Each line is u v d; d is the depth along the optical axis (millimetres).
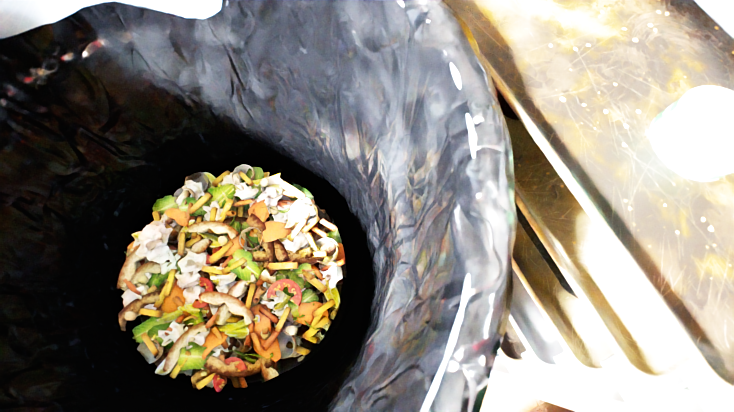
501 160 208
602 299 305
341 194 695
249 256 584
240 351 540
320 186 745
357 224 702
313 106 502
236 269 580
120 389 519
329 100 468
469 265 191
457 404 163
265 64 470
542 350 422
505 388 915
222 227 599
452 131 235
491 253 188
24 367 412
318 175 706
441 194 254
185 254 595
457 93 234
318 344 616
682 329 202
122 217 634
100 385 496
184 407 558
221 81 521
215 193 626
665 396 258
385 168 403
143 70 481
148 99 522
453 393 164
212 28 442
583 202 230
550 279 385
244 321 548
